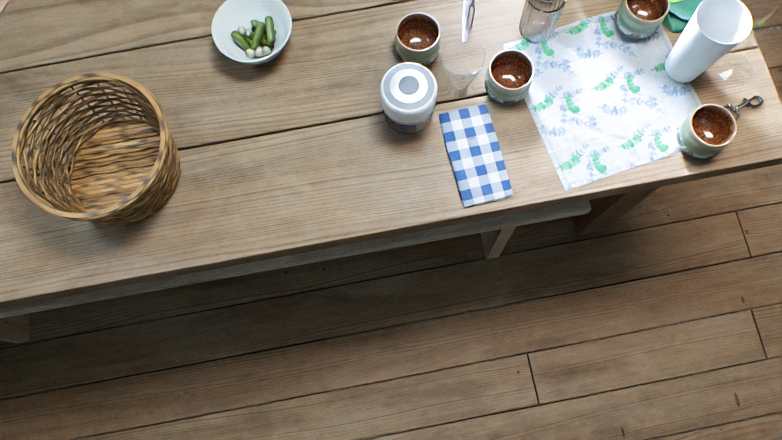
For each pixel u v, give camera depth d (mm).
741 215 1773
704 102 1052
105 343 1705
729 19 963
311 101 1062
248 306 1726
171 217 1013
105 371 1686
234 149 1042
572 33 1088
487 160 1022
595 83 1063
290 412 1653
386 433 1636
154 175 894
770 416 1633
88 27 1106
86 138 1036
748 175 1803
